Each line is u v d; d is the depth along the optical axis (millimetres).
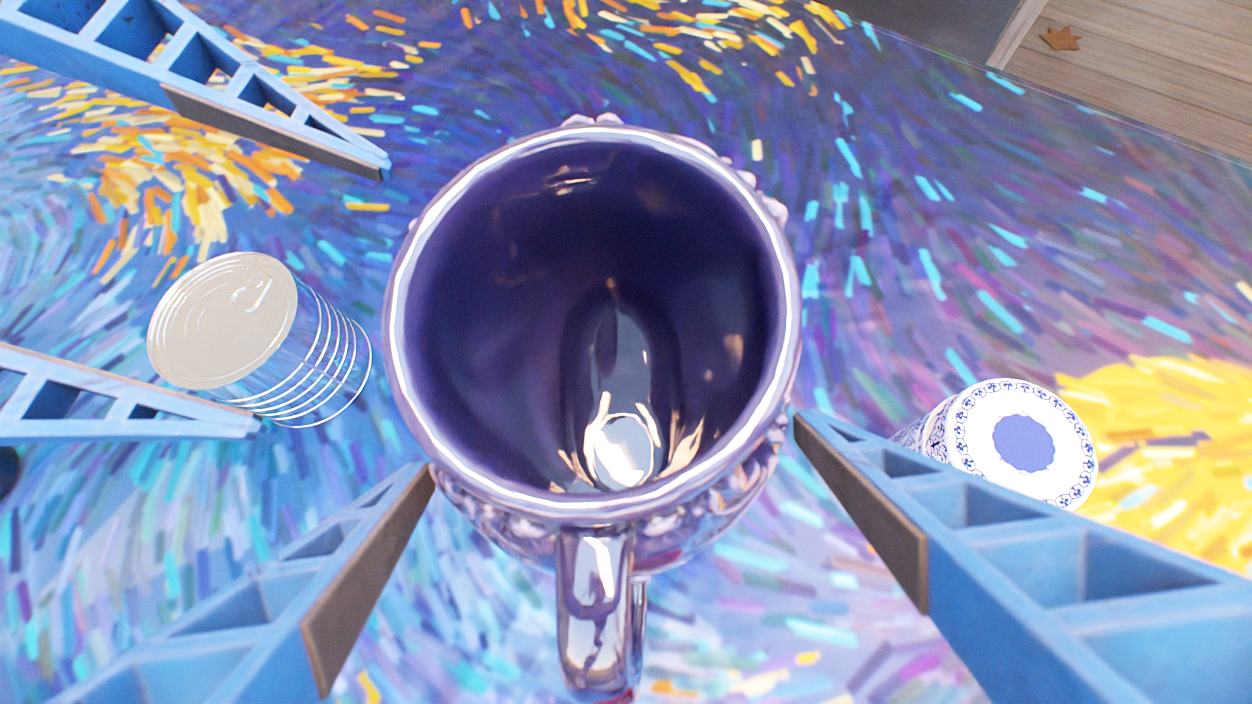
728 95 580
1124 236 484
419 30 653
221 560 427
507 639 392
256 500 444
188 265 540
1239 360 435
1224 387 428
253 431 117
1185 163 510
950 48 1298
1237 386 427
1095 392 433
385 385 476
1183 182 502
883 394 443
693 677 375
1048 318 459
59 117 636
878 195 518
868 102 564
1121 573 66
